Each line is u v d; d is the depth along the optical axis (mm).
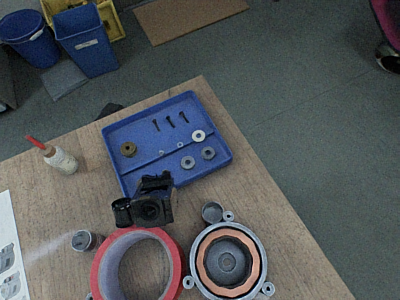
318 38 1579
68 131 1415
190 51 1621
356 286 971
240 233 285
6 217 372
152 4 1850
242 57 1560
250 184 365
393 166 1172
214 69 1534
